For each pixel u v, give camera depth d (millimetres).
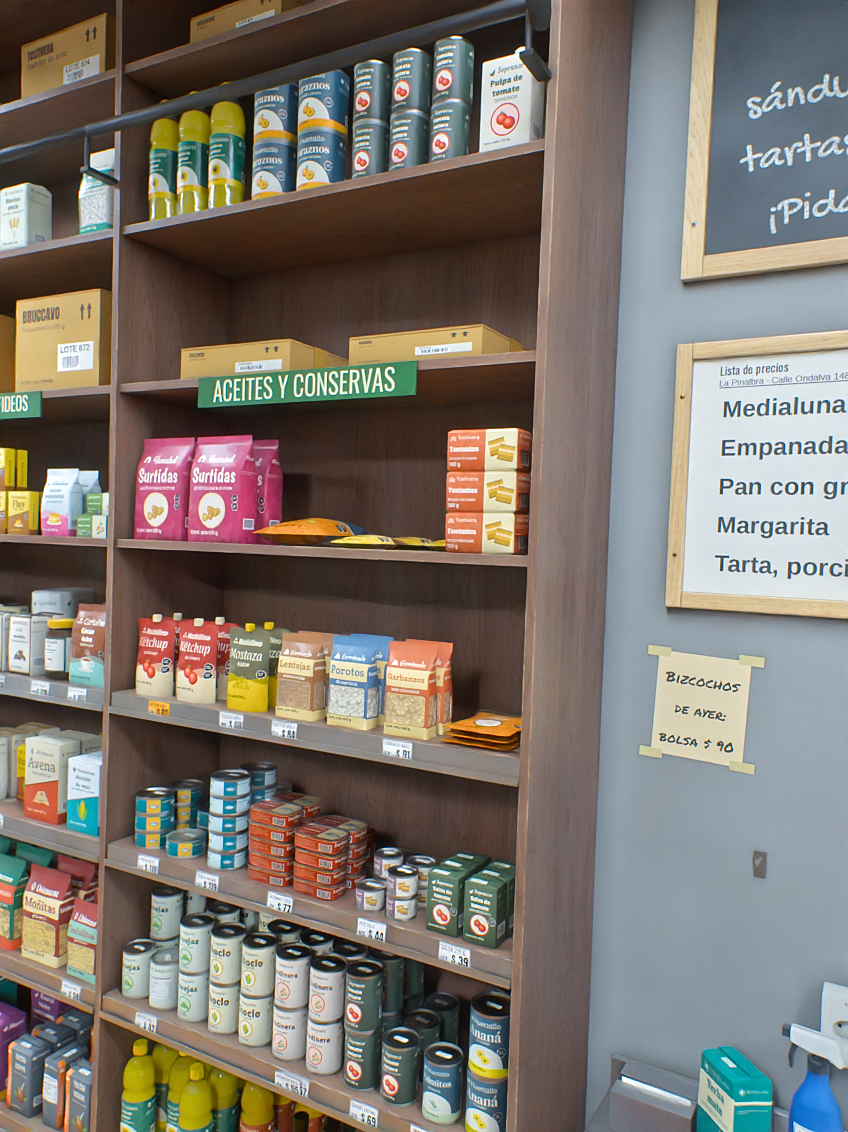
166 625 1924
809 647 1577
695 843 1680
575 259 1517
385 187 1603
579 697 1647
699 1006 1682
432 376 1606
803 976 1590
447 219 1748
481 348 1515
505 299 1846
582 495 1608
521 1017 1468
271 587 2167
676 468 1667
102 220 1974
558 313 1461
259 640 1788
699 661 1670
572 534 1572
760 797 1621
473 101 1878
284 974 1739
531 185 1571
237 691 1793
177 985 1927
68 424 2527
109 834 1963
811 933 1583
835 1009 1527
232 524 1794
